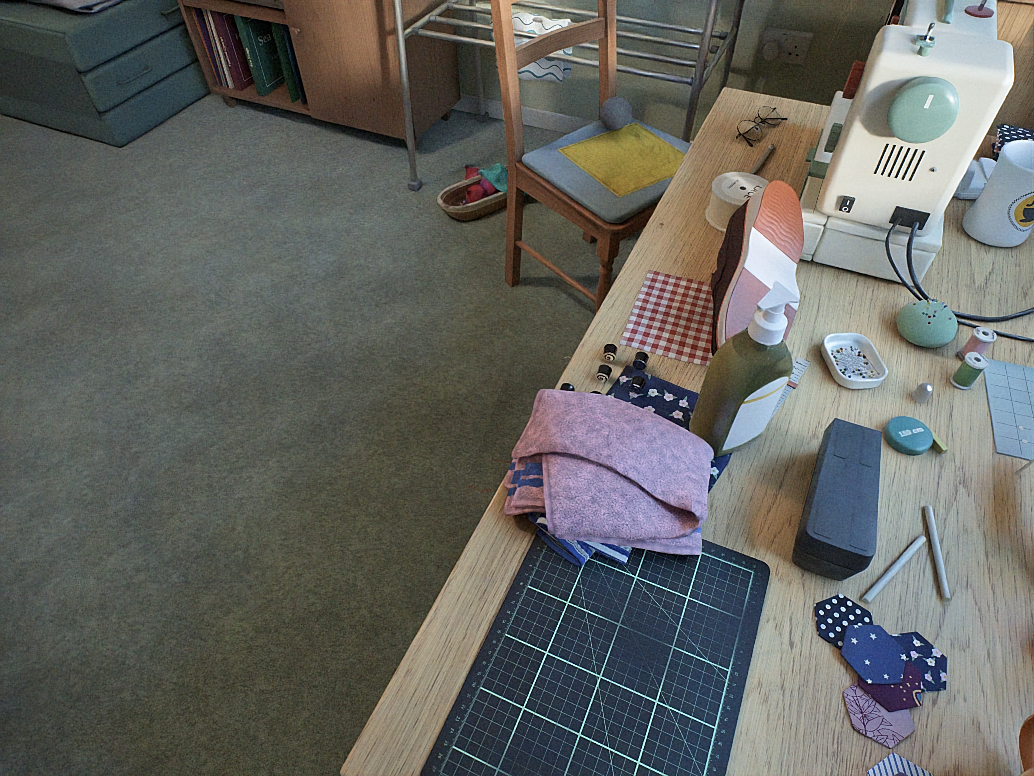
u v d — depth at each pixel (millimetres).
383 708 566
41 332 1941
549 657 590
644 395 790
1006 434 746
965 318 872
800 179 1090
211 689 1287
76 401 1767
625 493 639
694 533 651
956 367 815
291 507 1550
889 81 750
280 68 2736
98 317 1981
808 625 609
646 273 937
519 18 2149
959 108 740
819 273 934
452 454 1644
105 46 2427
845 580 637
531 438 702
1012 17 1113
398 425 1705
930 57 729
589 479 644
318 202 2363
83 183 2457
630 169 1640
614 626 607
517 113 1636
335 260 2147
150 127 2693
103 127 2558
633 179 1611
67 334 1935
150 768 1199
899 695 564
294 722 1247
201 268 2127
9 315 1990
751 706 564
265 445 1667
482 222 2275
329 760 1205
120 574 1444
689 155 1142
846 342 839
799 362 822
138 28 2519
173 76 2722
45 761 1208
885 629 606
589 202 1554
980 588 630
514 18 2157
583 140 1734
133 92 2581
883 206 848
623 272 939
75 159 2568
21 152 2605
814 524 604
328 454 1647
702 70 1752
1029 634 602
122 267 2134
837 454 652
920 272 887
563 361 1846
